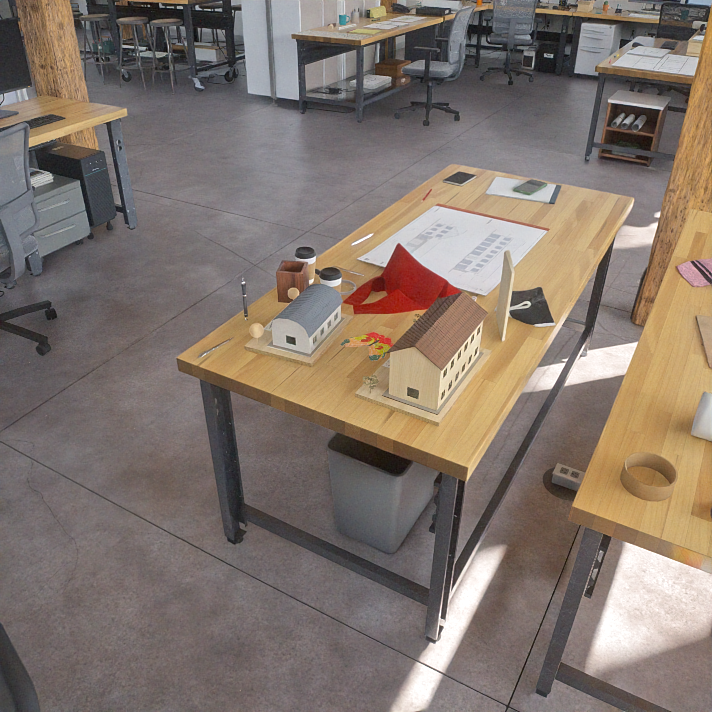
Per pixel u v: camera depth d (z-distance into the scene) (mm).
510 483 2221
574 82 8004
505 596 2022
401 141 5891
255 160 5447
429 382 1516
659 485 1365
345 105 6364
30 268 3706
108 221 4255
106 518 2274
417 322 1625
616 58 5331
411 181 5038
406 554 2156
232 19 7667
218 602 2002
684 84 4834
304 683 1791
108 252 4013
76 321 3349
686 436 1491
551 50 8285
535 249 2299
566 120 6536
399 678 1803
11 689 732
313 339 1796
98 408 2772
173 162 5414
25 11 4388
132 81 7992
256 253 3997
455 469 1434
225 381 1691
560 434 2644
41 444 2584
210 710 1725
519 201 2671
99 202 4060
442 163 5394
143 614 1964
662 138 6074
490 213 2564
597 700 1746
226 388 1703
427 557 2146
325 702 1747
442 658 1853
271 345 1771
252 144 5813
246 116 6592
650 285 3202
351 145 5787
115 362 3050
